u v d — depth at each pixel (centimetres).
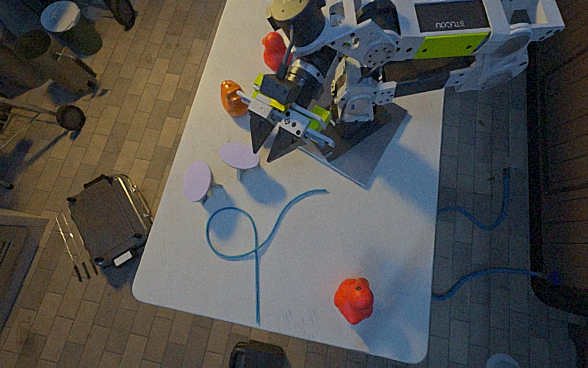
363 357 115.1
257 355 106.5
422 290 52.8
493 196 133.3
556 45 134.2
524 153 139.2
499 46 32.5
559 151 121.3
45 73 126.5
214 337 116.7
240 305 51.9
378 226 55.9
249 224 55.9
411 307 52.0
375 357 115.1
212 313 51.5
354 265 53.9
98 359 114.3
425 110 62.8
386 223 56.1
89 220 114.6
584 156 110.1
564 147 119.3
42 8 161.0
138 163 136.6
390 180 58.5
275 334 117.1
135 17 159.7
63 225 128.5
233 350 108.2
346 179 58.5
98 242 112.3
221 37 67.7
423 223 56.1
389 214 56.6
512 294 121.8
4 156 137.1
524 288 122.5
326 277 53.3
